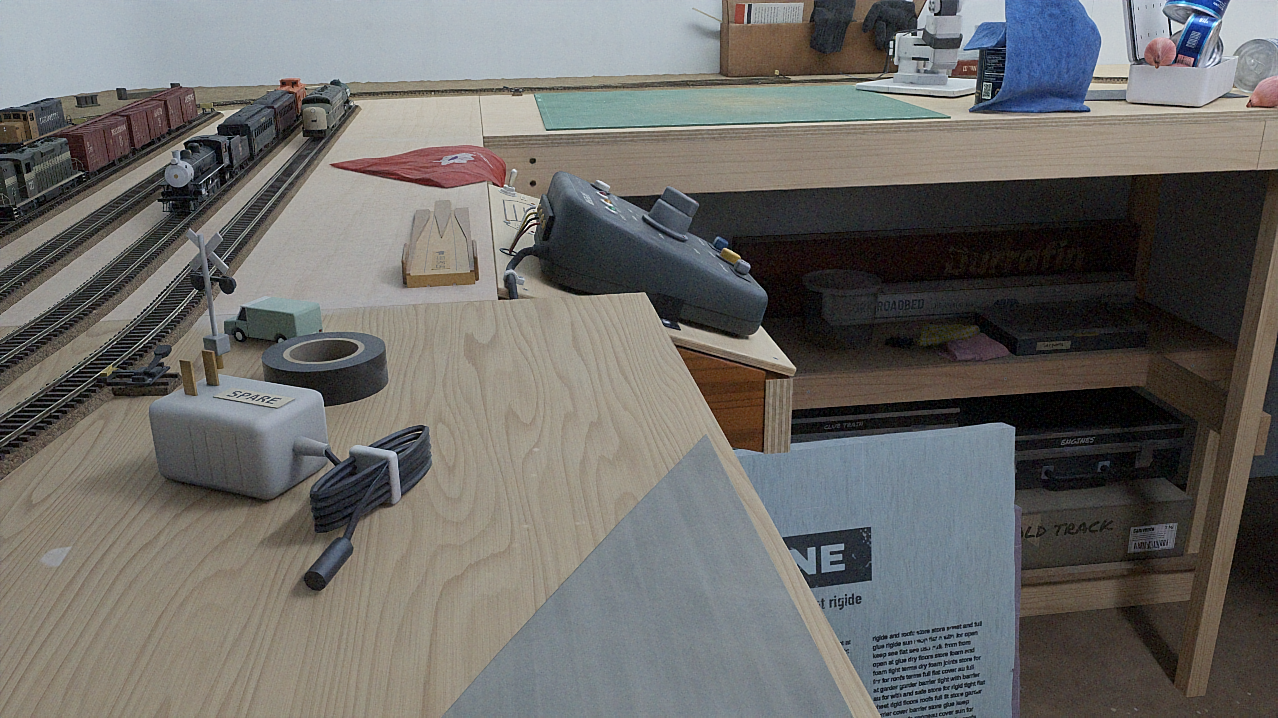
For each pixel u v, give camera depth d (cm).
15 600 37.2
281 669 33.3
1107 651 208.3
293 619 35.9
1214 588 187.3
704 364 78.2
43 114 131.1
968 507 161.4
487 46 209.9
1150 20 168.7
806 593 37.0
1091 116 152.8
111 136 113.6
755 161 147.8
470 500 43.8
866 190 233.5
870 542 158.9
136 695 32.2
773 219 232.6
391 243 85.7
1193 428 266.7
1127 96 164.0
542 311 68.0
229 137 109.7
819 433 211.0
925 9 220.0
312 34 204.6
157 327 62.9
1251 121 156.7
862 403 200.1
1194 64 160.8
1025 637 213.0
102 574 38.7
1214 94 162.9
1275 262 167.3
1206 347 208.7
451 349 61.4
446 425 51.1
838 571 158.6
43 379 57.7
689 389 55.1
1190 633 192.5
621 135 144.0
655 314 67.1
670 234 83.3
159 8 199.2
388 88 200.2
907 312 225.5
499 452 48.2
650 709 30.9
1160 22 173.5
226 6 200.8
